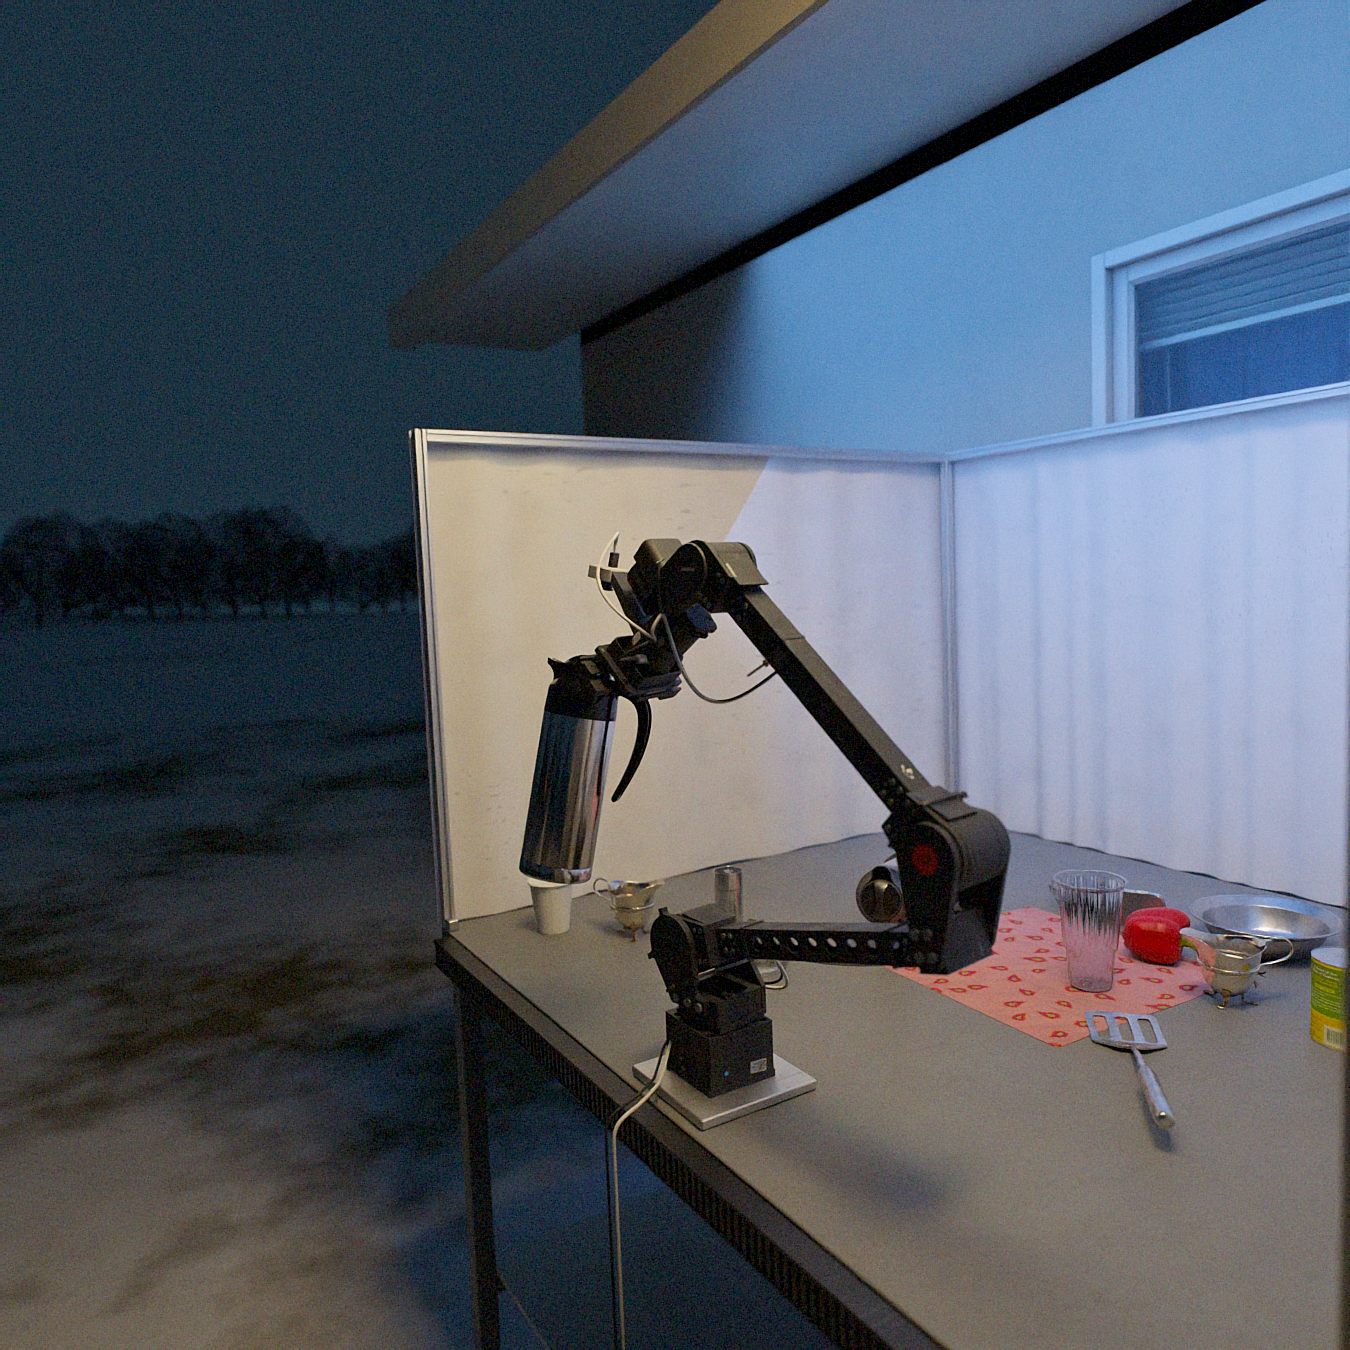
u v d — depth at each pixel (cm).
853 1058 121.5
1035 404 223.7
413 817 661.3
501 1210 236.5
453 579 175.2
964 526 230.8
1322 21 169.0
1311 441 166.1
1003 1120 106.4
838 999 138.7
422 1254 221.9
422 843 590.8
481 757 178.9
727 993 112.1
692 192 269.4
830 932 99.6
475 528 176.2
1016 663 221.5
